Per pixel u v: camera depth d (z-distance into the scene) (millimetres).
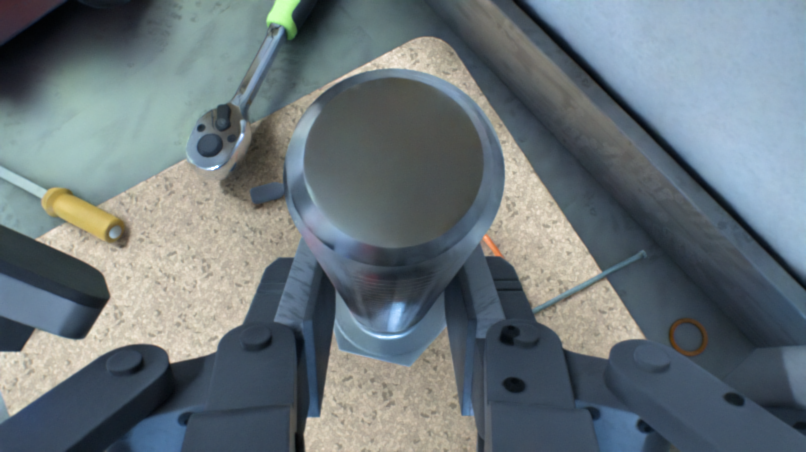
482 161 62
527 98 464
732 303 408
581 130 426
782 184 322
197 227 462
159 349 86
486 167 62
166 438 83
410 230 60
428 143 63
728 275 389
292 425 70
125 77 503
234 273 452
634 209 438
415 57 490
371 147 62
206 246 458
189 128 488
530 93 454
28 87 505
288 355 85
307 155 62
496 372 82
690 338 426
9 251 76
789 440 70
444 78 484
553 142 469
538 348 87
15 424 72
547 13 402
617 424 83
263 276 117
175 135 487
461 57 491
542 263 442
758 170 331
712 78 314
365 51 497
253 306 107
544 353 86
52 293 74
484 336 97
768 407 493
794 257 354
